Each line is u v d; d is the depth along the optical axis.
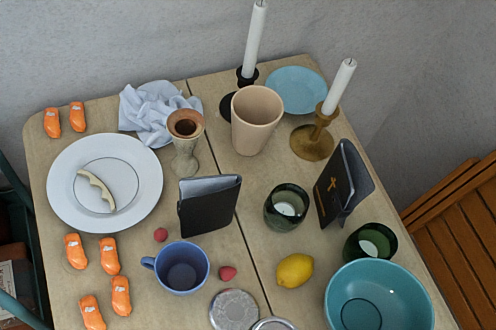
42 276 0.951
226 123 0.765
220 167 0.730
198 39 0.766
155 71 0.808
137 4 0.672
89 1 0.646
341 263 0.662
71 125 0.752
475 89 0.888
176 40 0.755
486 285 0.914
